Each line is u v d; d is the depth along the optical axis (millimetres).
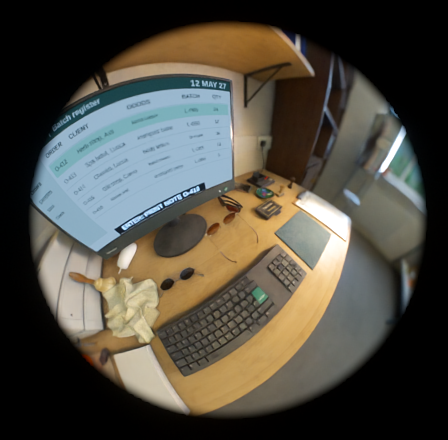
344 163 901
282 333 147
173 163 200
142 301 196
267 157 706
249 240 331
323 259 256
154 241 325
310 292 200
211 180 299
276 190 525
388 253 559
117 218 176
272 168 727
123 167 134
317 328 457
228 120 201
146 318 166
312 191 1606
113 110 62
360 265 703
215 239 339
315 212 395
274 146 604
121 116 78
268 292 208
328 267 235
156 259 291
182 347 123
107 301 166
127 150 122
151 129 127
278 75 192
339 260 240
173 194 249
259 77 236
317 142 700
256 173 537
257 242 316
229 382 74
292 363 306
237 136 439
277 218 388
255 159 675
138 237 244
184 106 130
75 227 99
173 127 149
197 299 217
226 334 148
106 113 57
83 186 89
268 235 339
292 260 255
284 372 265
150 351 104
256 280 228
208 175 282
